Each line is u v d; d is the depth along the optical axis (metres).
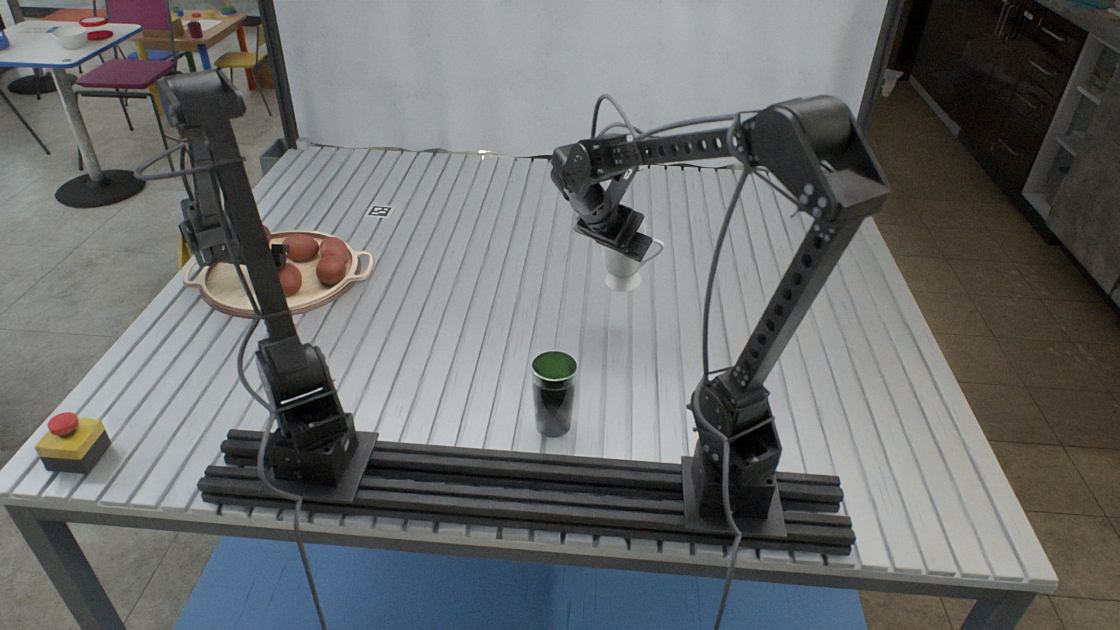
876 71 1.877
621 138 1.089
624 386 1.356
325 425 1.059
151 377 1.349
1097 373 2.840
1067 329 3.063
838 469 1.206
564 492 1.158
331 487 1.095
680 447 1.238
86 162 3.747
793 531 1.056
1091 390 2.762
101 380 1.340
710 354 1.435
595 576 1.817
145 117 4.639
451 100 2.059
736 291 1.608
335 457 1.078
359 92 2.070
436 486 1.109
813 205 0.751
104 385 1.329
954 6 4.656
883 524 1.120
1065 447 2.524
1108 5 3.513
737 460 1.016
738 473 1.012
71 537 1.269
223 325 1.479
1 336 2.884
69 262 3.310
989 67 4.138
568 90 2.034
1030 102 3.707
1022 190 3.760
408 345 1.447
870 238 1.802
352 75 2.040
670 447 1.237
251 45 5.826
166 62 4.102
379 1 1.922
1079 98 3.454
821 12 1.845
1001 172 3.940
